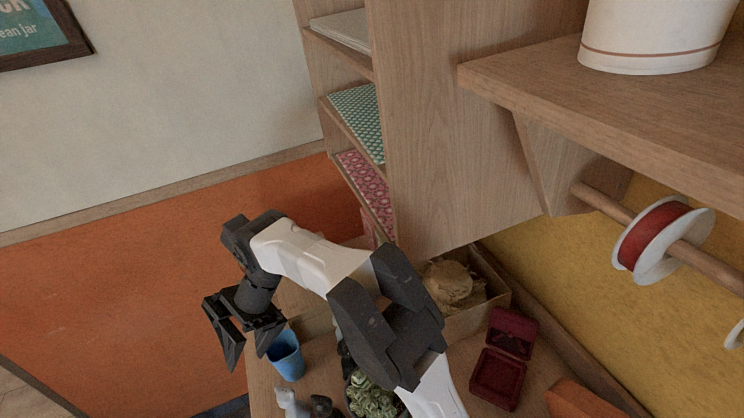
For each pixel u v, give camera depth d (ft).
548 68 1.044
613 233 1.706
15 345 3.576
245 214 3.718
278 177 3.632
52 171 2.892
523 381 2.174
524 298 2.513
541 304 2.457
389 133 1.391
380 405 1.917
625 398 1.913
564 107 0.834
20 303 3.370
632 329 1.786
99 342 3.902
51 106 2.669
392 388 1.180
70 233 3.193
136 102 2.844
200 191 3.416
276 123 3.335
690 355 1.544
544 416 2.072
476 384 2.172
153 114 2.931
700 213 1.055
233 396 5.202
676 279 1.488
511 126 1.594
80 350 3.870
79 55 2.518
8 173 2.798
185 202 3.420
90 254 3.356
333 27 1.866
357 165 2.573
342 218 4.196
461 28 1.269
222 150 3.287
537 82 0.971
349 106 2.236
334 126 2.730
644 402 1.872
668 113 0.744
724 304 1.349
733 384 1.421
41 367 3.811
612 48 0.929
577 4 1.386
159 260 3.641
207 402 5.066
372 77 1.350
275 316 2.027
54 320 3.580
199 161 3.265
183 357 4.454
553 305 2.332
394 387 1.168
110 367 4.133
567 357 2.258
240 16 2.788
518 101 0.970
